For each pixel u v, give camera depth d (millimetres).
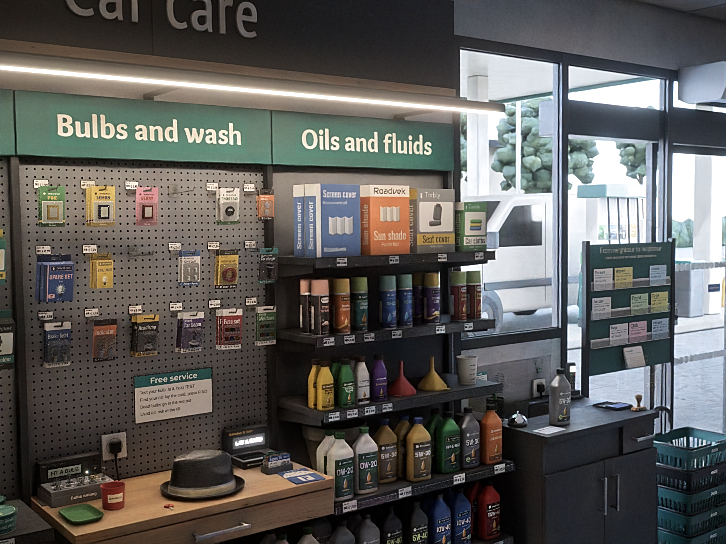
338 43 3444
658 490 4395
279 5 3277
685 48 4858
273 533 3013
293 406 3206
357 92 2988
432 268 3772
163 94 3037
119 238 2933
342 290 3143
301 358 3389
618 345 4502
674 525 4355
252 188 3223
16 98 2672
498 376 4092
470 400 3990
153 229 3003
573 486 3611
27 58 2335
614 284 4452
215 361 3168
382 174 3586
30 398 2781
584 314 4331
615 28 4487
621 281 4483
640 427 3871
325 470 3096
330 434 3115
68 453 2862
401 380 3359
